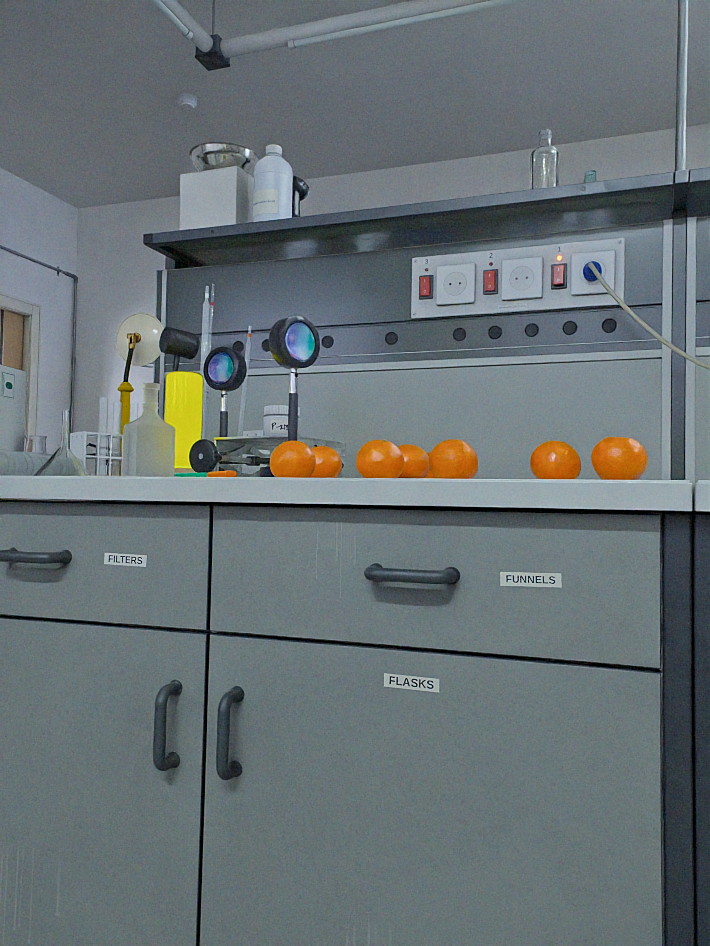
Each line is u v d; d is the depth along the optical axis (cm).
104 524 115.0
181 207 198.2
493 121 451.8
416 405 175.5
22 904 116.7
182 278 197.3
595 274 154.2
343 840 100.5
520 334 168.1
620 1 346.1
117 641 113.3
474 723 95.6
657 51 382.6
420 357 175.4
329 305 183.4
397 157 499.6
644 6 349.4
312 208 533.0
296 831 102.7
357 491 98.8
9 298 534.6
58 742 116.0
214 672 107.8
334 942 100.3
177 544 110.7
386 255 179.2
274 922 103.2
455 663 96.6
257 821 104.7
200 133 473.5
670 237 158.5
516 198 159.8
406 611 99.0
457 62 393.5
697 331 156.4
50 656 117.2
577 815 91.1
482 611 95.8
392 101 431.7
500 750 94.4
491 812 94.4
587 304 163.1
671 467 156.9
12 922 117.2
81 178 543.6
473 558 96.5
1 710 119.7
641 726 89.2
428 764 97.2
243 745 105.9
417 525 99.0
